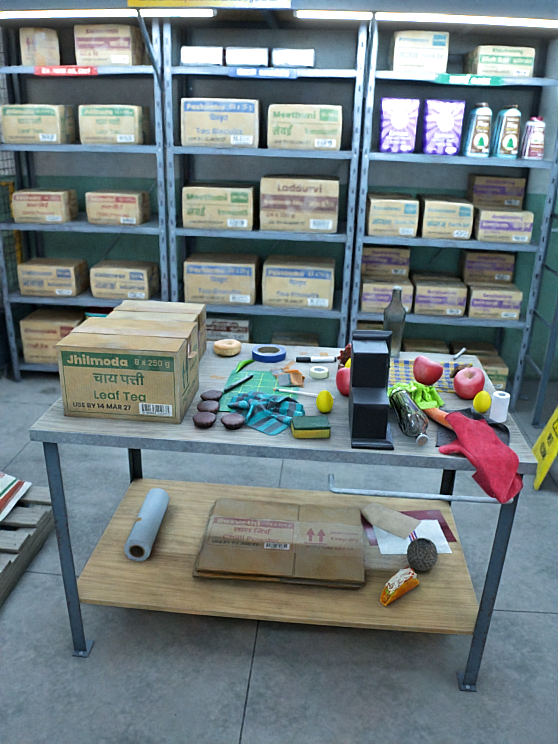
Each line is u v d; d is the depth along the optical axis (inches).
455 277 142.26
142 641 75.73
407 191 143.50
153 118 142.00
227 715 66.38
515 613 81.66
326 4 97.75
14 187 145.41
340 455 59.29
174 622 78.89
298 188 127.44
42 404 137.14
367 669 72.73
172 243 132.11
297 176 133.45
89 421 63.10
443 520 86.80
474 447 58.99
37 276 138.90
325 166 142.95
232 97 138.88
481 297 132.27
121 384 62.14
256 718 66.14
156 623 78.61
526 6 95.27
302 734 64.45
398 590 71.02
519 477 58.42
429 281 137.92
